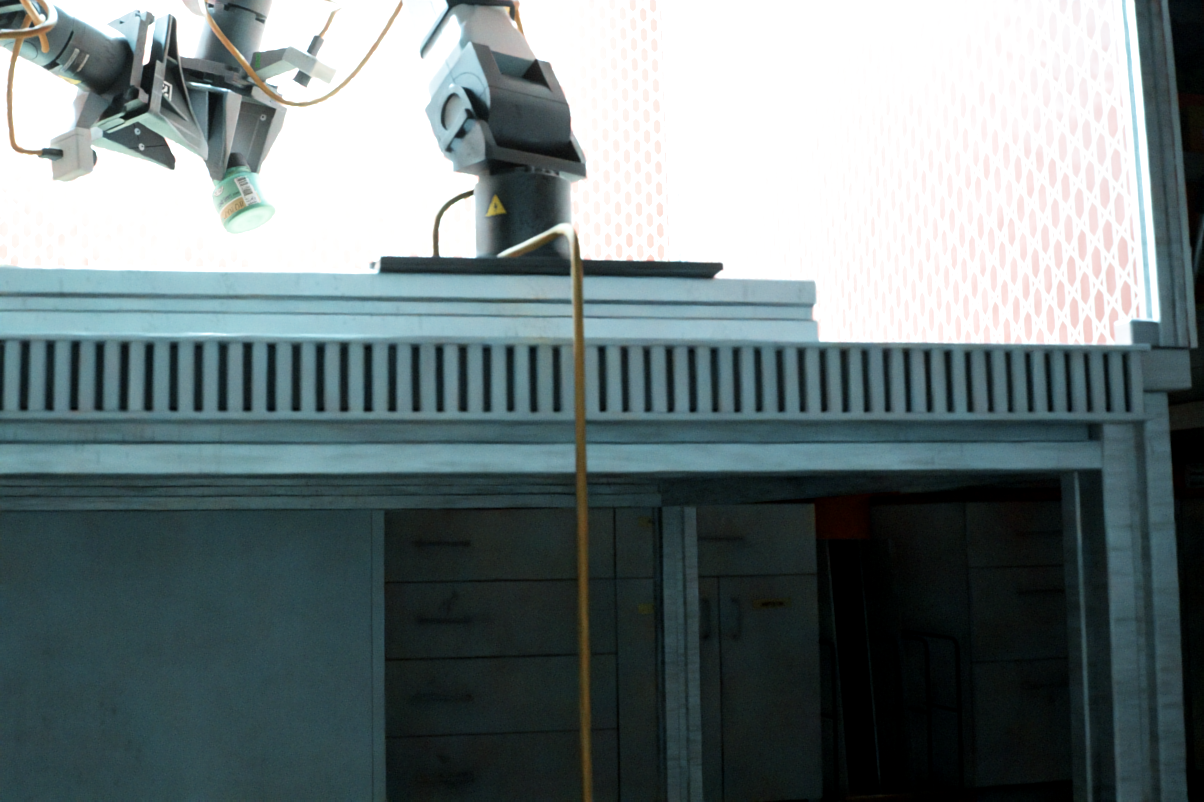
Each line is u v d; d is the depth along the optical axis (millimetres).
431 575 3351
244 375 683
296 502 1675
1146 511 785
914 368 729
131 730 1756
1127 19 821
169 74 1115
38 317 710
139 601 1777
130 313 717
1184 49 4634
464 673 3338
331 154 1790
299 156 1784
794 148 1432
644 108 1857
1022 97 976
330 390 685
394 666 3309
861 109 1261
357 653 1820
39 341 668
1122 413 742
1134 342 783
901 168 1177
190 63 1181
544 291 749
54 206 1733
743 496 1421
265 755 1783
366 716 1813
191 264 1748
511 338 699
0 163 1730
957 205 1076
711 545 3489
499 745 3333
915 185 1150
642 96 1859
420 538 3356
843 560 3671
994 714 3578
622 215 1835
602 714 3388
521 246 742
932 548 3816
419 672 3318
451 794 3298
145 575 1782
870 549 3703
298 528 1825
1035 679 3611
